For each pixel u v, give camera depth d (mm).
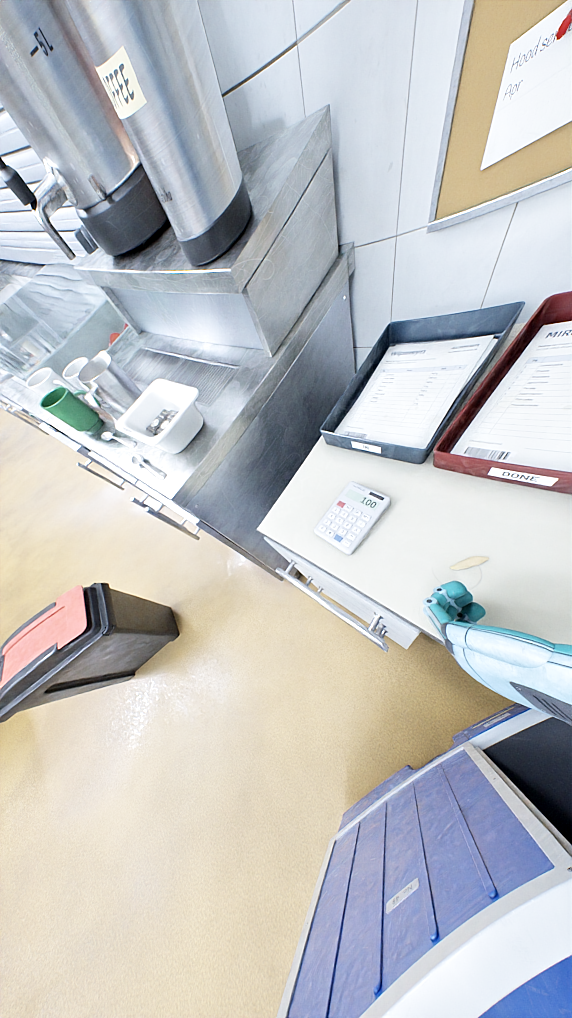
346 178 630
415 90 531
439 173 547
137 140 475
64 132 613
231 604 1407
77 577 1956
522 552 417
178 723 1248
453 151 531
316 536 551
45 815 1311
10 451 3243
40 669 1030
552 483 424
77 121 606
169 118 449
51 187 657
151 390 640
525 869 394
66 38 571
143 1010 982
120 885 1108
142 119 454
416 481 524
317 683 1099
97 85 596
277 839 978
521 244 569
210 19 631
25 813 1348
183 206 500
